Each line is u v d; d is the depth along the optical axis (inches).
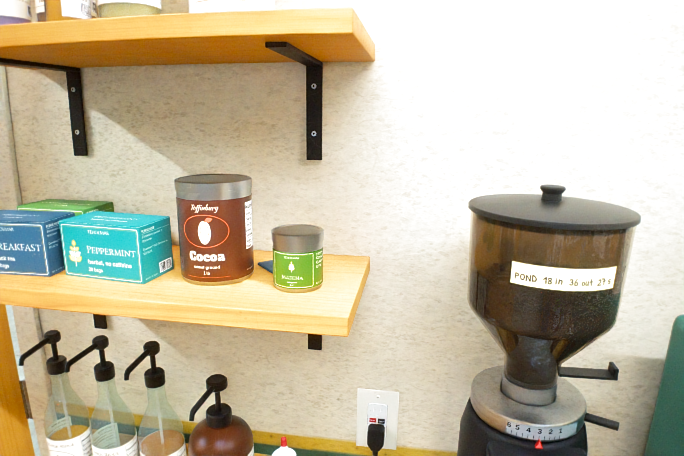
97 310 22.64
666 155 25.68
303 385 32.75
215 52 23.32
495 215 19.72
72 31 19.60
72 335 35.03
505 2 25.26
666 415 24.62
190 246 23.76
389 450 32.88
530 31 25.39
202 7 21.20
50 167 32.04
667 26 24.19
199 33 18.77
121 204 31.79
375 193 28.85
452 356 30.49
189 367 33.94
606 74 25.25
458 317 29.82
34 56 23.70
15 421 36.02
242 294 23.03
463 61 26.31
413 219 28.84
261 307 21.49
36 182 32.50
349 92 27.71
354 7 26.57
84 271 24.92
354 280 25.20
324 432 33.38
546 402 22.54
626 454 30.15
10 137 31.63
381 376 31.63
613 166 26.29
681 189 25.95
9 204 32.65
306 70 27.43
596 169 26.48
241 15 18.35
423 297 29.88
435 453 32.36
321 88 27.54
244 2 21.15
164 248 25.67
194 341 33.35
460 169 27.71
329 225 29.78
